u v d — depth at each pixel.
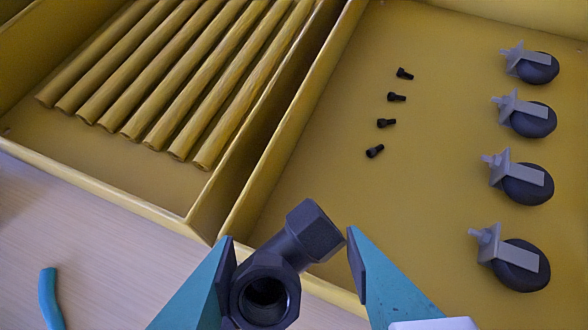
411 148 0.328
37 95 0.347
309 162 0.322
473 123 0.342
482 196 0.301
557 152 0.323
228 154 0.249
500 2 0.402
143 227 0.294
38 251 0.285
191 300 0.110
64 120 0.353
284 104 0.337
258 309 0.139
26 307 0.263
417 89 0.366
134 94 0.349
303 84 0.282
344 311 0.257
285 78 0.311
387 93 0.364
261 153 0.322
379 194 0.303
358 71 0.382
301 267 0.150
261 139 0.307
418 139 0.333
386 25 0.421
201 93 0.359
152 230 0.293
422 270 0.269
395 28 0.418
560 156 0.320
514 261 0.244
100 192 0.271
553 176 0.310
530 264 0.243
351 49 0.400
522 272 0.244
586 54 0.389
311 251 0.145
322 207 0.298
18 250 0.286
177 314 0.104
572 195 0.300
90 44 0.387
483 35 0.409
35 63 0.369
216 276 0.125
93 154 0.331
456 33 0.412
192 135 0.321
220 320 0.126
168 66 0.380
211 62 0.368
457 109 0.351
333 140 0.334
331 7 0.378
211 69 0.366
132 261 0.279
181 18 0.416
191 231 0.239
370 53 0.396
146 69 0.364
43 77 0.383
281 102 0.326
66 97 0.345
